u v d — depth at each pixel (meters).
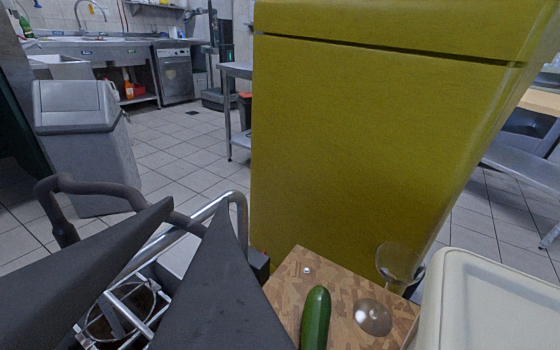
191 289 0.069
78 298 0.075
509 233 1.858
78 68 1.720
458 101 0.514
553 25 0.463
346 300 0.515
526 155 2.130
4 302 0.062
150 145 2.653
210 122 3.383
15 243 1.437
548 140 2.413
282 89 0.886
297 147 0.918
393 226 0.716
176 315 0.060
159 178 2.125
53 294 0.067
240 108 2.893
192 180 2.138
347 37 0.650
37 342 0.061
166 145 2.679
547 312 0.287
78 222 1.616
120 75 3.621
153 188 1.996
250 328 0.056
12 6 1.554
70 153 1.416
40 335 0.062
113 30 3.364
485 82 0.474
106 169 1.531
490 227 1.902
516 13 0.419
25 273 0.073
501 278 0.312
